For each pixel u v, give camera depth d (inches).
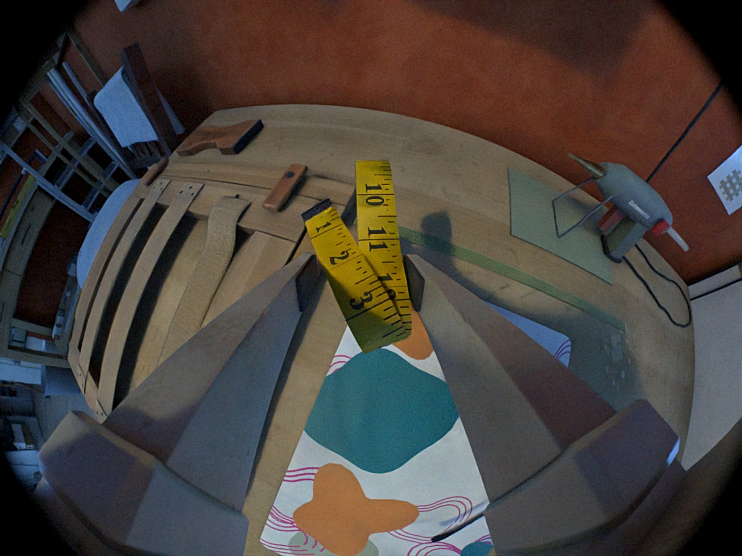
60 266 23.55
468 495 5.30
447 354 2.20
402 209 8.95
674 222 6.71
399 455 5.95
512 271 8.06
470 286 7.89
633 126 4.92
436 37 6.78
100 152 24.26
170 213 8.16
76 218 26.39
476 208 9.07
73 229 26.24
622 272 8.21
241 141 10.32
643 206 4.59
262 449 5.95
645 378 6.08
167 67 8.56
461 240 8.51
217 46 7.88
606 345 6.94
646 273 8.25
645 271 8.30
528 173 10.13
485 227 8.74
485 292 7.82
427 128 11.05
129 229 8.05
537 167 10.41
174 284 7.90
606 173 5.03
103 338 6.79
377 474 5.72
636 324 7.17
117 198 11.84
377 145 10.37
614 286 7.92
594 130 7.04
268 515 4.97
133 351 6.75
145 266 7.21
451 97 10.19
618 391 6.12
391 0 5.18
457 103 10.43
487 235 8.62
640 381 6.08
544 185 9.80
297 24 7.01
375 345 3.35
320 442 6.08
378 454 5.97
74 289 25.55
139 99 7.08
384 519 5.07
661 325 7.01
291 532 4.69
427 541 4.62
